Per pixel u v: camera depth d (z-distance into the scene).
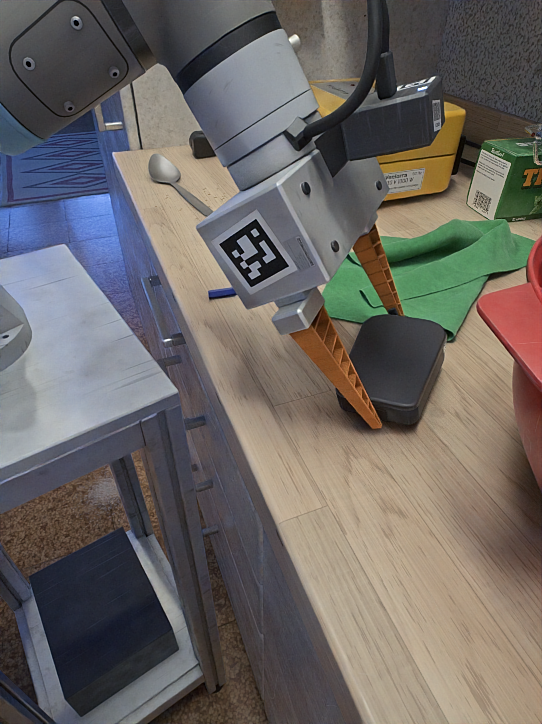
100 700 0.809
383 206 0.599
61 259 0.617
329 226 0.243
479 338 0.388
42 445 0.380
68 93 0.234
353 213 0.269
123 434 0.422
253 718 0.927
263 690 0.822
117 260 2.344
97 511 1.273
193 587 0.652
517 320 0.183
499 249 0.485
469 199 0.595
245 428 0.311
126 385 0.435
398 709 0.194
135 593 0.863
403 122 0.218
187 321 0.405
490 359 0.368
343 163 0.248
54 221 2.689
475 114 0.802
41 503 1.290
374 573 0.237
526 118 0.735
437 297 0.431
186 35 0.223
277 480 0.280
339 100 0.587
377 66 0.208
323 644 0.224
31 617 0.925
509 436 0.307
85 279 0.579
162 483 0.489
